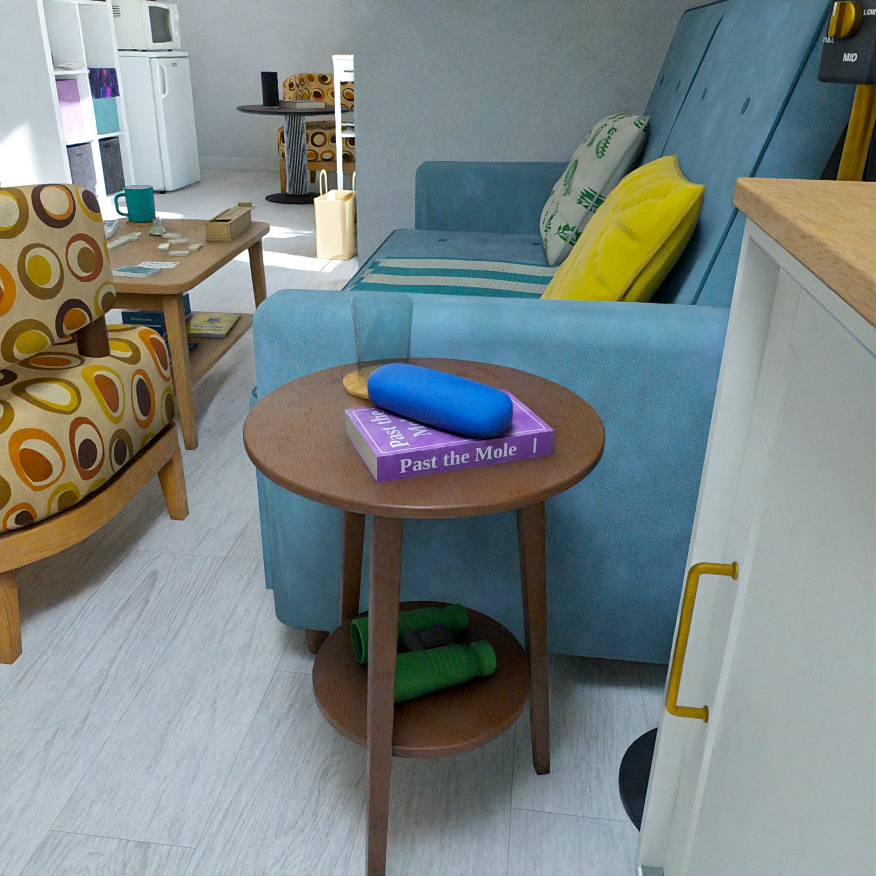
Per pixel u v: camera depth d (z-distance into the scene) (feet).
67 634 4.574
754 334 2.174
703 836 2.556
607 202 4.371
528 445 2.600
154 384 5.033
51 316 4.031
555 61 7.843
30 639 4.531
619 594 3.893
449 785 3.688
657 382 3.435
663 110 6.169
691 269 3.848
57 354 4.598
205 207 16.421
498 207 7.897
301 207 16.618
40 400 4.133
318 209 12.346
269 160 21.258
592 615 3.963
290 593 4.135
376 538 2.598
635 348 3.391
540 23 7.724
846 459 1.629
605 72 7.829
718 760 2.441
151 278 6.153
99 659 4.395
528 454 2.614
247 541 5.461
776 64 3.533
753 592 2.203
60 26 14.944
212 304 10.370
